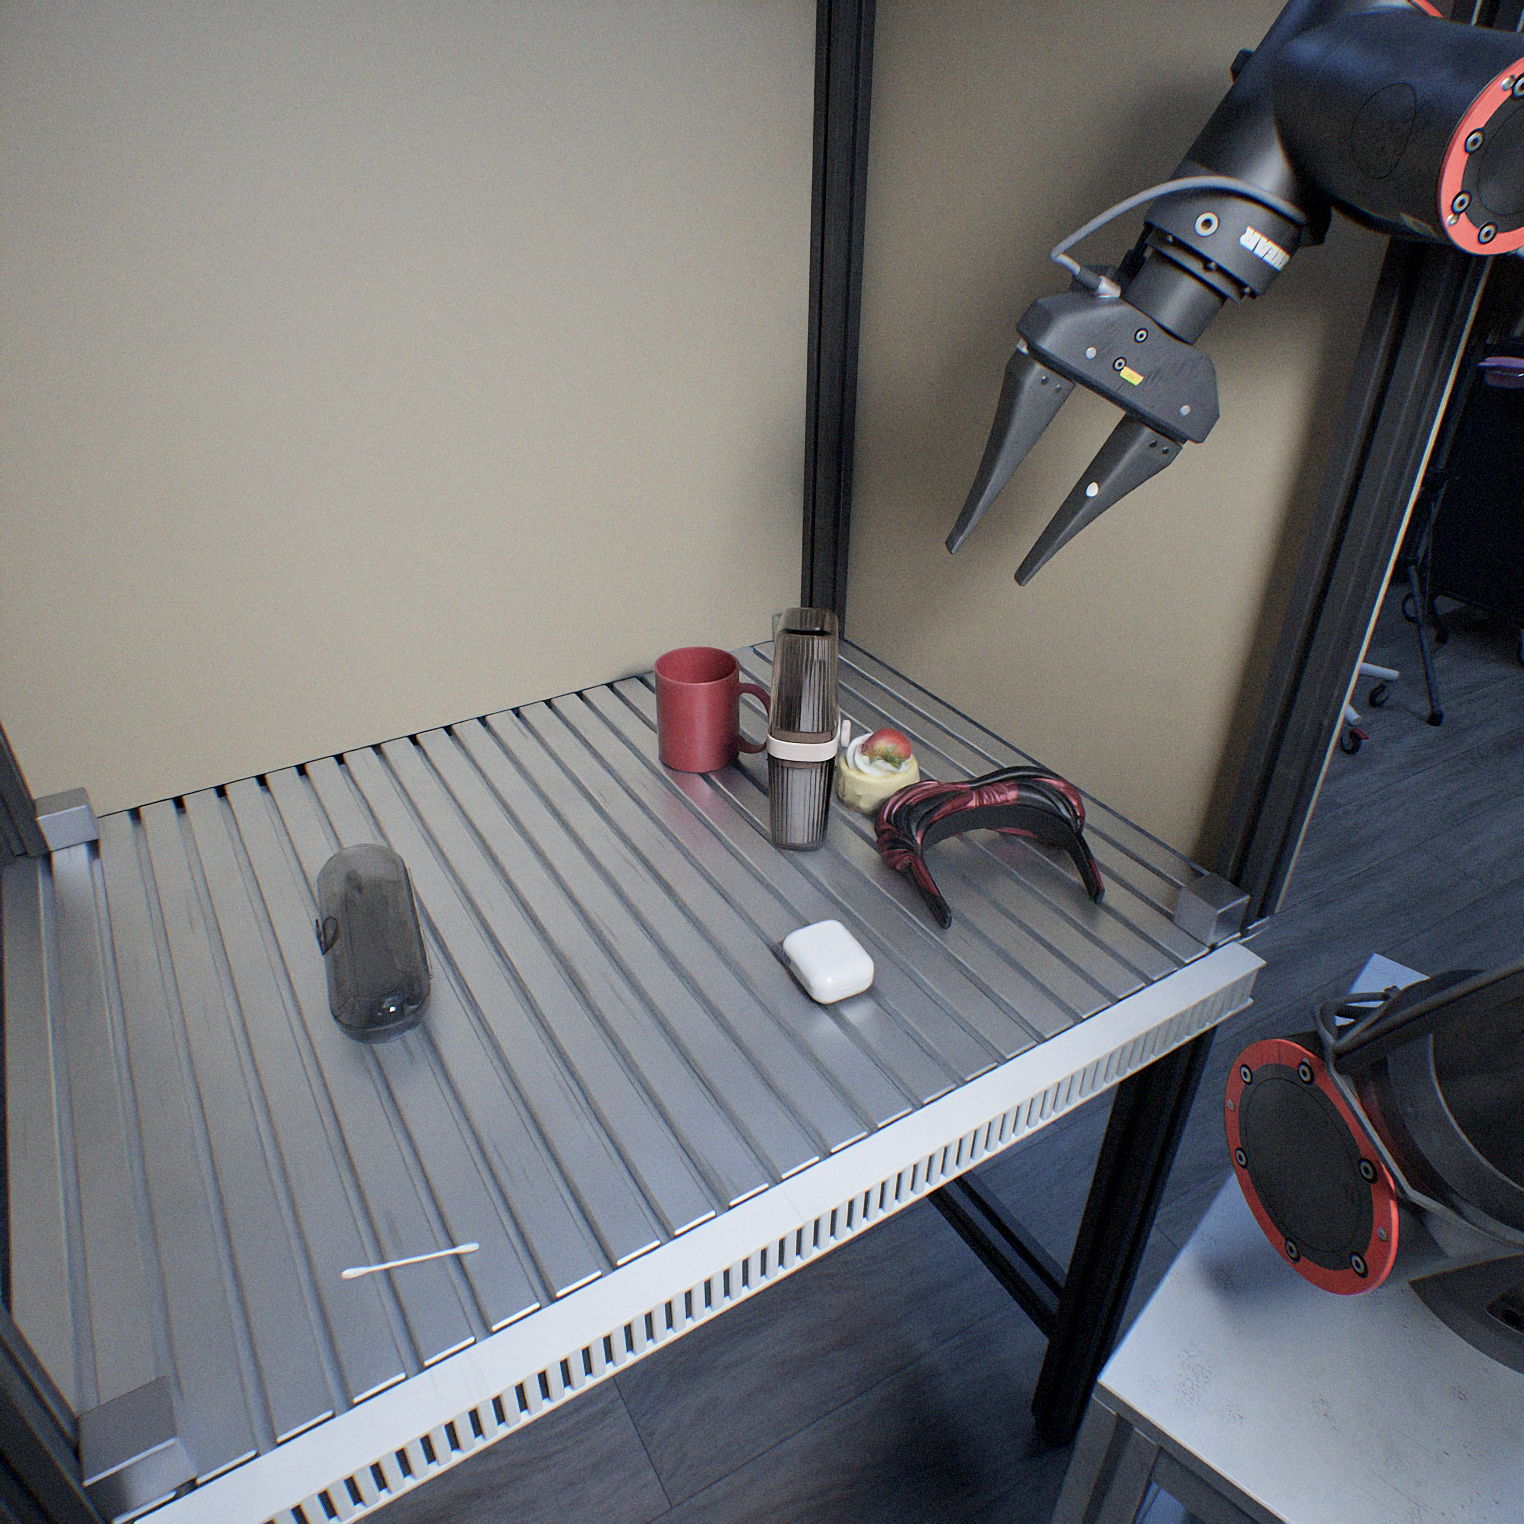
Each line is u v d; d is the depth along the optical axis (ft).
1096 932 2.769
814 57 3.268
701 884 2.924
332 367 2.952
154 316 2.679
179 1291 1.910
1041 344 1.928
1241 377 2.495
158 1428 1.599
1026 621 3.343
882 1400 4.374
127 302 2.636
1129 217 2.633
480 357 3.151
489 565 3.463
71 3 2.331
